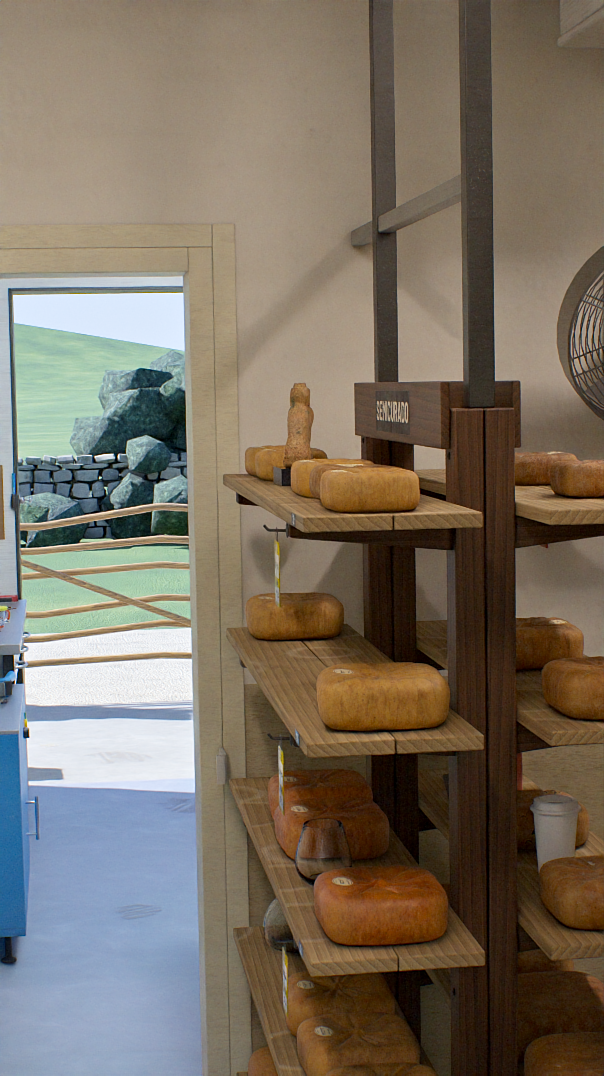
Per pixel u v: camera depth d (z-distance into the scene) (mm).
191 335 3539
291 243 3558
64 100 3473
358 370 3598
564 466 2620
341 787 3140
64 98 3473
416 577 3650
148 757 8551
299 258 3563
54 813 7457
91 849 6867
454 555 2575
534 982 2953
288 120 3537
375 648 3212
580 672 2500
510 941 2629
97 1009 5094
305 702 2682
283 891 2750
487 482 2567
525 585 3683
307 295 3571
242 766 3625
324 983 3019
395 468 2484
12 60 3453
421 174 3583
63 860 6713
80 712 9760
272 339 3568
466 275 2558
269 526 3599
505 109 3596
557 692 2520
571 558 3692
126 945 5678
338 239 3570
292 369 3579
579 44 3429
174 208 3520
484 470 2572
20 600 7560
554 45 3599
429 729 2459
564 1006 2859
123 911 6048
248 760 3632
